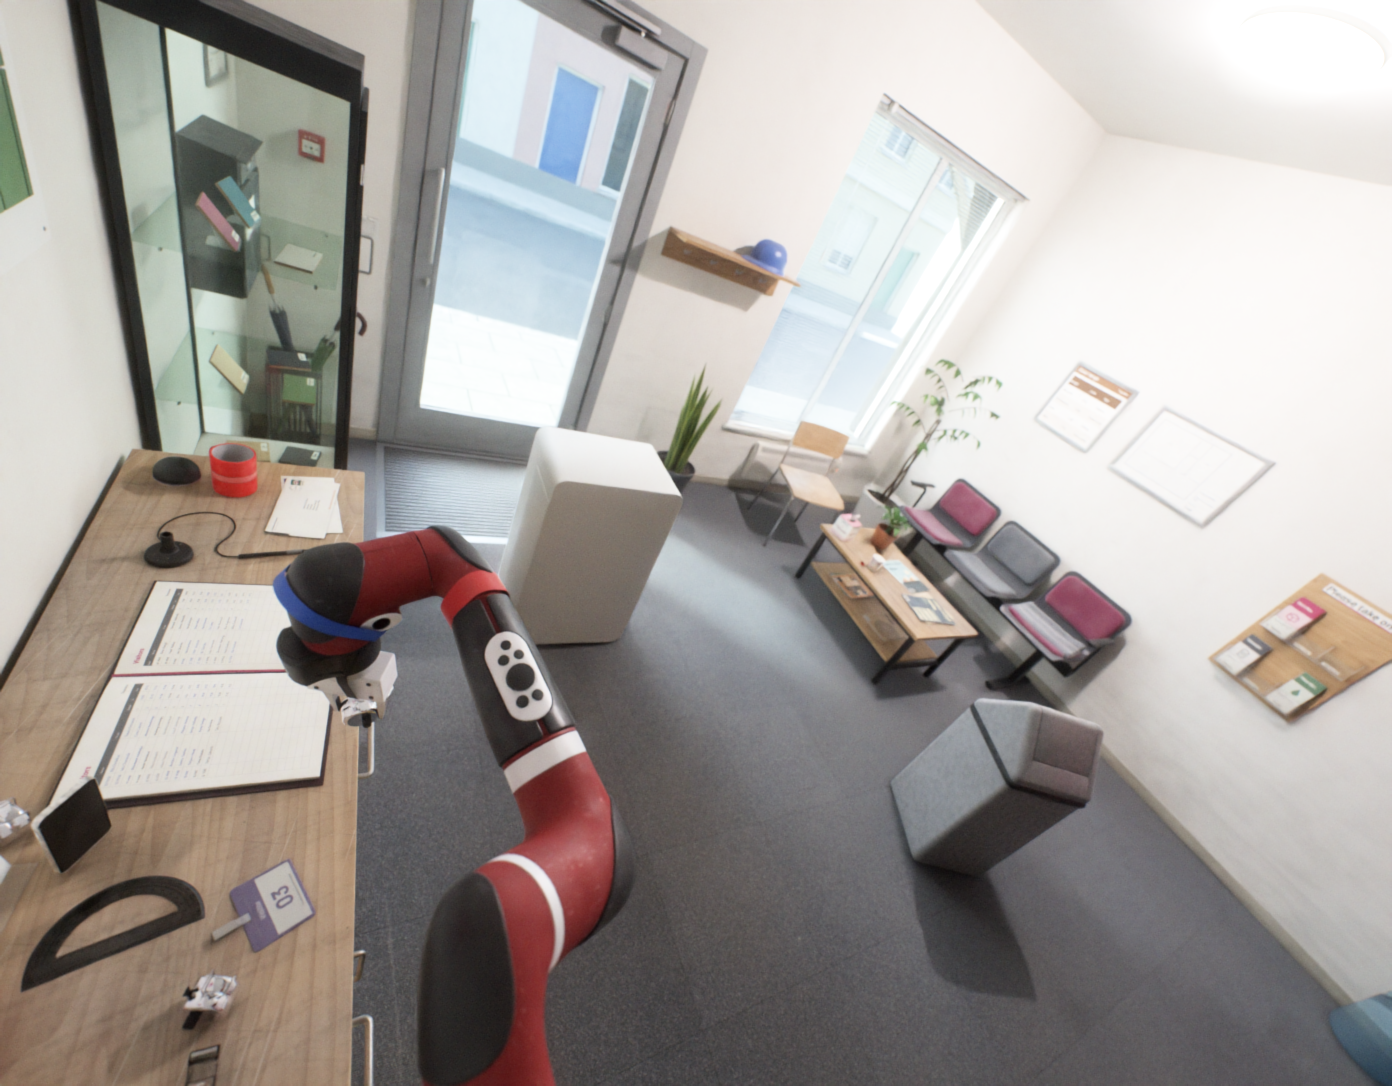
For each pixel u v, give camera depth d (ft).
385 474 9.636
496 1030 1.301
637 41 7.898
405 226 8.354
